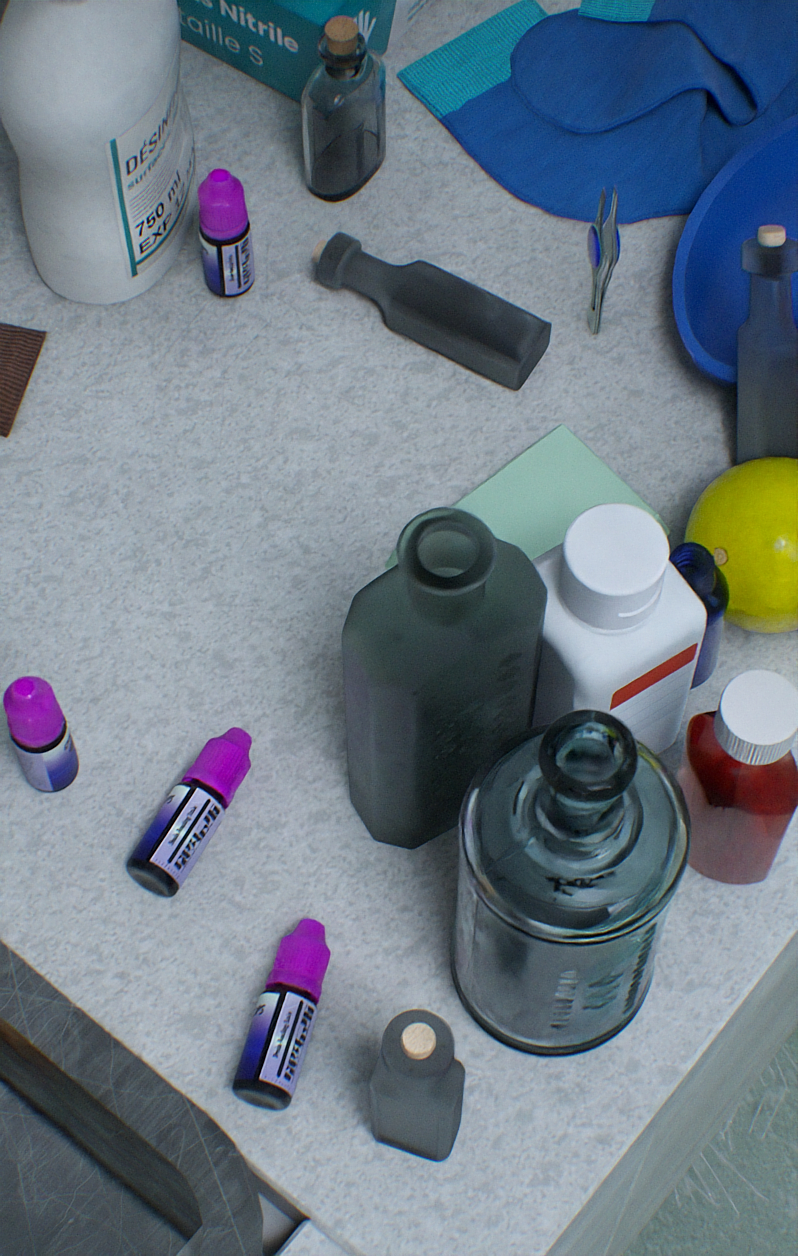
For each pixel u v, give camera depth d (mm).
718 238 967
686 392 945
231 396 943
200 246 980
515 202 992
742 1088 1524
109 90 855
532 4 1046
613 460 929
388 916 836
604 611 756
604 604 752
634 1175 1182
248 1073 784
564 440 916
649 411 941
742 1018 1143
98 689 879
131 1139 851
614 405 942
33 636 890
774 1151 1699
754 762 752
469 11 1046
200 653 887
